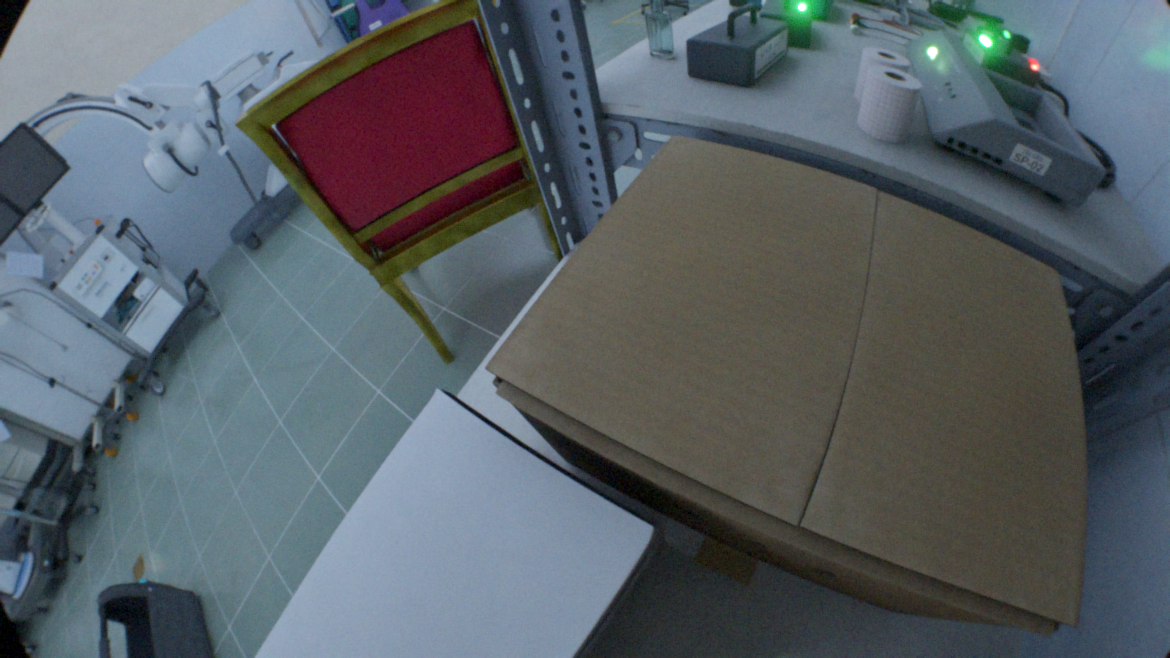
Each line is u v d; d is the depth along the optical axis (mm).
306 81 466
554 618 144
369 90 587
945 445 128
